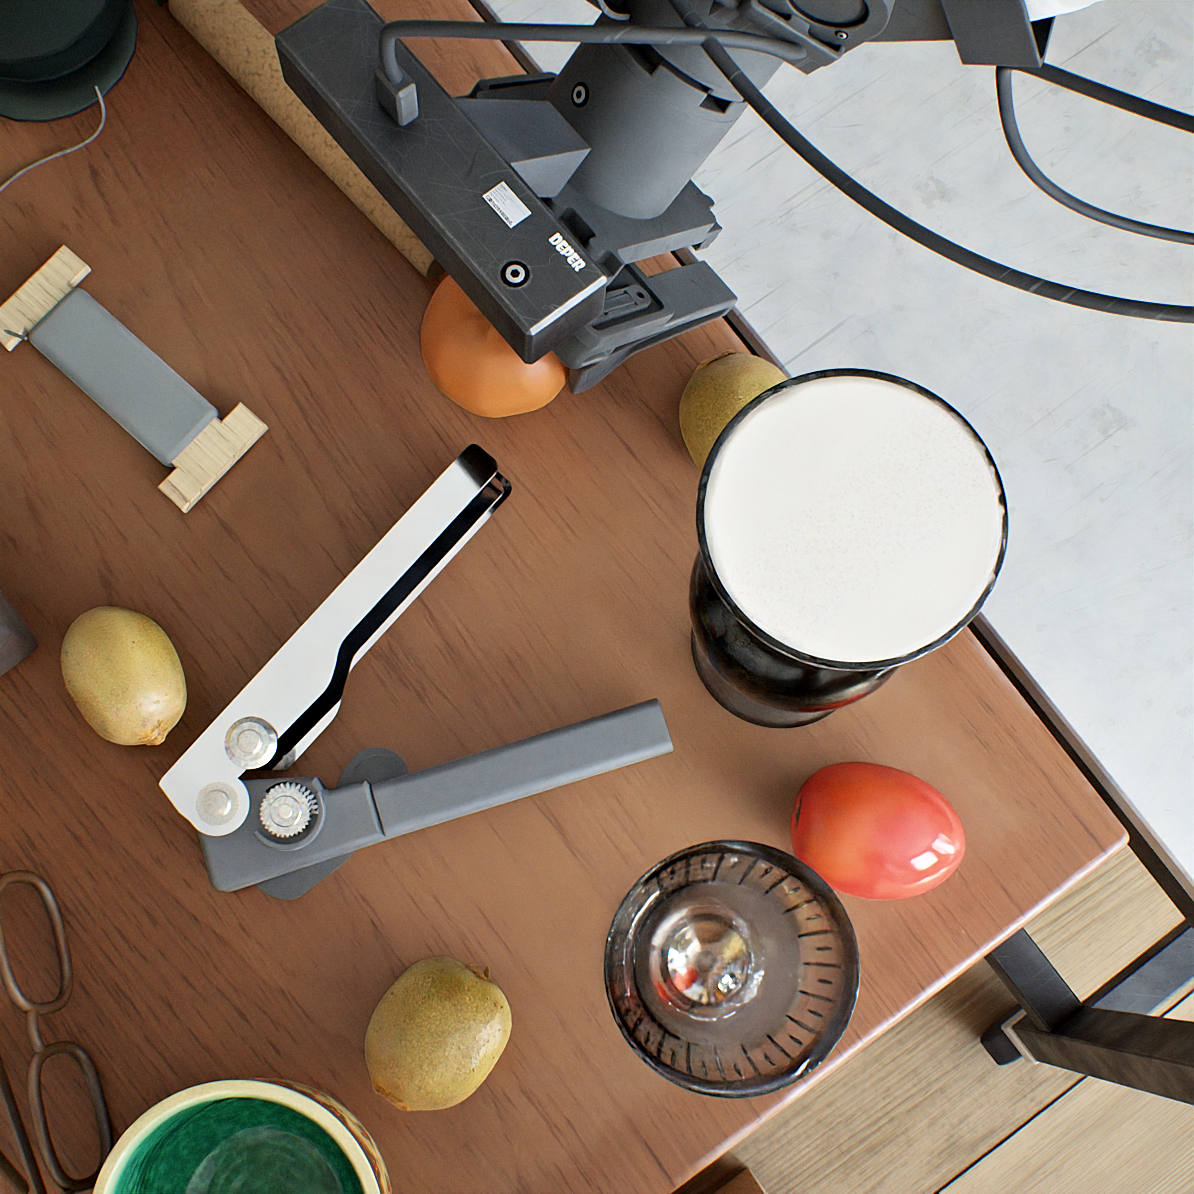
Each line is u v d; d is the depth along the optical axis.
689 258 0.743
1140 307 0.419
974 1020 1.355
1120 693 0.698
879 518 0.463
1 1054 0.628
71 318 0.679
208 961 0.635
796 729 0.652
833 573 0.460
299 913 0.639
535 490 0.672
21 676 0.658
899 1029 1.354
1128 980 1.159
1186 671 0.700
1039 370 0.728
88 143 0.705
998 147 0.749
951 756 0.649
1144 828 0.691
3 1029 0.630
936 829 0.601
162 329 0.688
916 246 0.740
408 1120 0.622
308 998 0.632
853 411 0.470
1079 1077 1.344
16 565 0.667
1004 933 0.636
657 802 0.646
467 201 0.483
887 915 0.637
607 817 0.645
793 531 0.463
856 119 0.753
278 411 0.680
